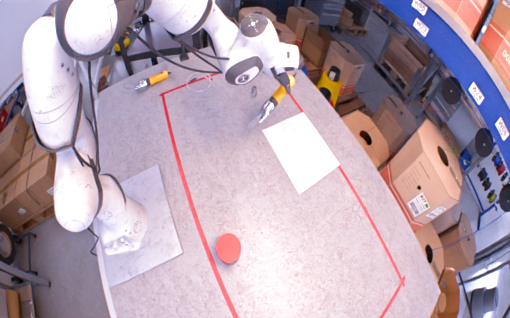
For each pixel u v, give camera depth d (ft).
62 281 2.630
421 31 1.679
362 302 1.793
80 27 0.367
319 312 1.733
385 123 4.895
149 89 3.008
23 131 2.684
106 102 2.755
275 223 2.201
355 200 2.478
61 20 0.303
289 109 3.152
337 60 5.892
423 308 1.680
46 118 0.506
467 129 6.085
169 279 1.714
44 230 3.017
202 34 4.366
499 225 5.290
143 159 2.347
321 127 3.059
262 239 2.090
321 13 9.324
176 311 1.563
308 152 2.768
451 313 2.111
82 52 0.439
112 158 2.266
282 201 2.349
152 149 2.443
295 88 3.457
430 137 2.372
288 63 1.687
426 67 6.998
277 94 2.368
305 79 3.654
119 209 1.406
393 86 9.074
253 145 2.699
